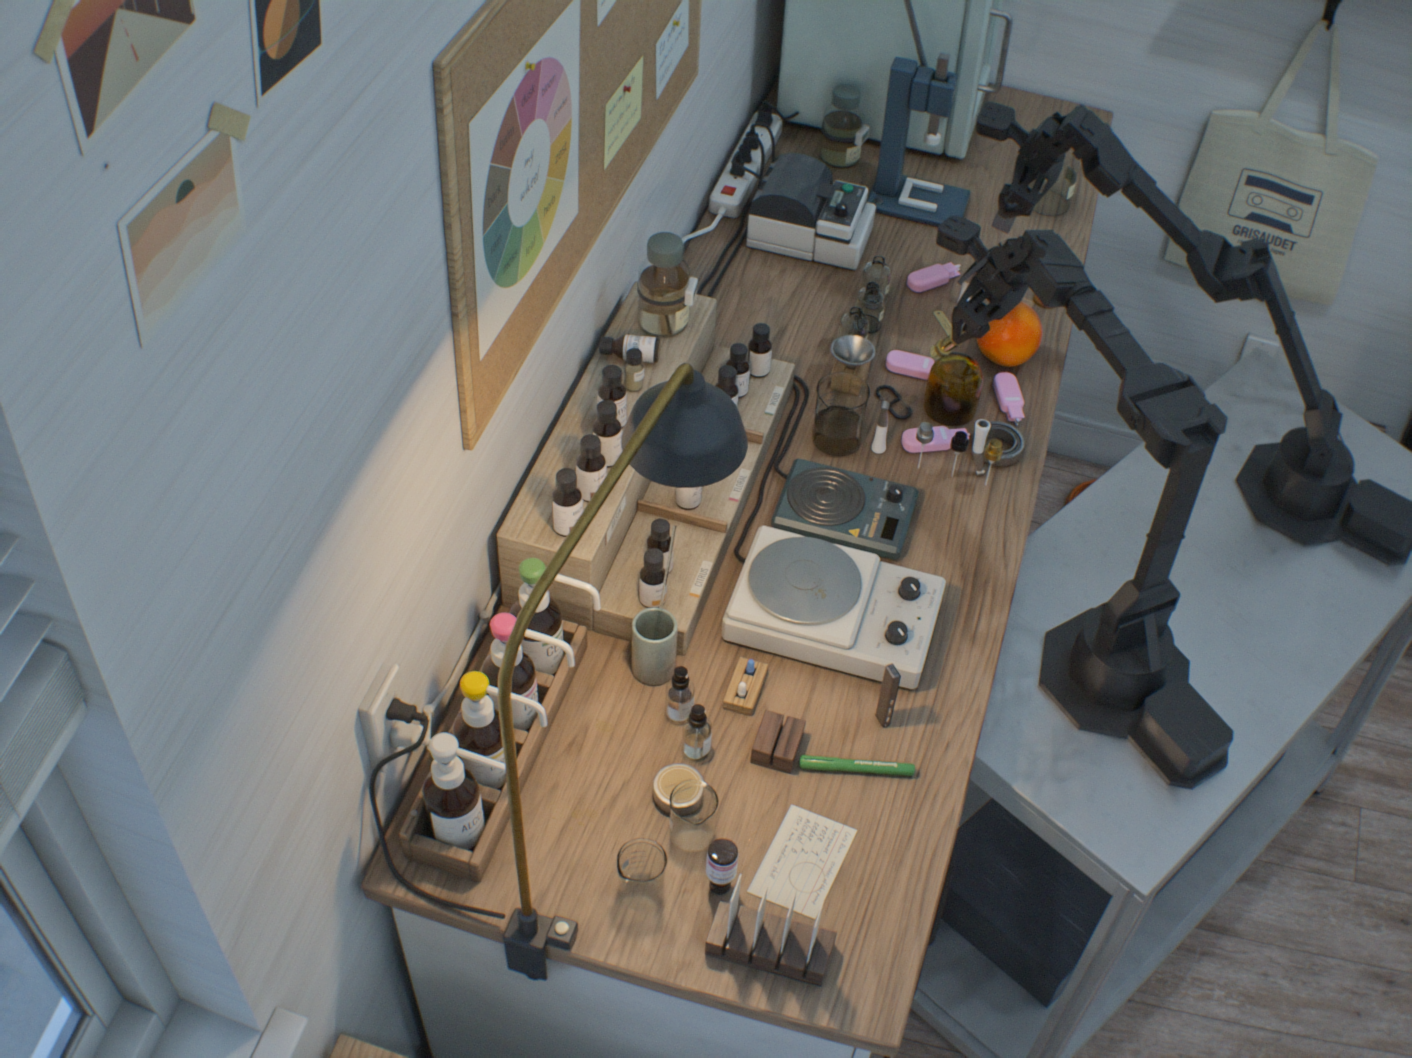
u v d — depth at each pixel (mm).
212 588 1241
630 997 1754
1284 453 2263
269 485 1302
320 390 1356
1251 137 2792
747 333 2374
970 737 1892
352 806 1681
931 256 2525
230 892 1403
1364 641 2128
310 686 1492
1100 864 1885
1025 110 2845
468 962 1822
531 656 1872
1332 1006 2591
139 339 1039
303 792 1533
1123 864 1873
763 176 2652
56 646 1085
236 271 1152
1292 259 2943
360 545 1535
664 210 2377
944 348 2162
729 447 1462
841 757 1866
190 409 1136
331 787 1606
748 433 2137
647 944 1685
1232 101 2789
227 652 1294
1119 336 1863
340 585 1508
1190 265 2111
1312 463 2224
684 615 1938
